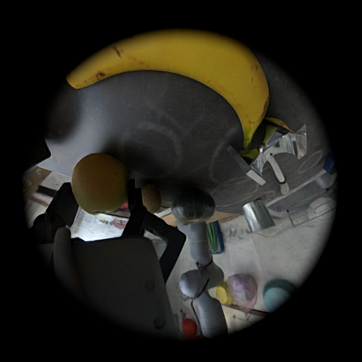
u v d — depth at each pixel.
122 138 0.082
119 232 1.703
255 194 0.197
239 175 0.138
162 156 0.104
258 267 0.638
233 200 0.213
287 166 0.122
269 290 0.414
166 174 0.129
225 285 0.774
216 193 0.179
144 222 0.072
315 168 0.125
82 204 0.064
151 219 0.076
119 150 0.092
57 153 0.078
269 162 0.081
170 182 0.144
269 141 0.064
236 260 0.859
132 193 0.082
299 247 0.428
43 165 0.086
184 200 0.113
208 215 0.116
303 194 0.330
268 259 0.597
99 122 0.065
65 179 1.124
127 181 0.099
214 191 0.172
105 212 0.089
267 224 0.179
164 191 0.163
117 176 0.083
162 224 0.074
